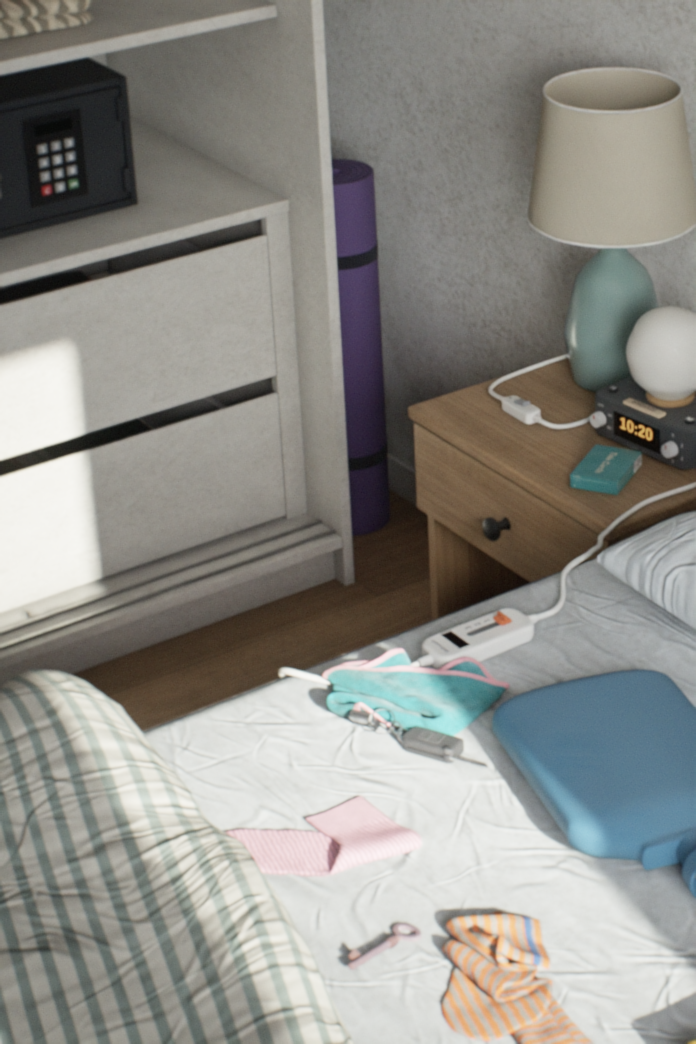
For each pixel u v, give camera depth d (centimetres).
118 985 200.9
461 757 241.4
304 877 225.5
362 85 389.1
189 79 381.9
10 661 352.0
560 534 301.4
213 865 212.4
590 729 237.3
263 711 250.8
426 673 253.3
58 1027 196.7
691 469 305.5
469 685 251.9
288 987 194.0
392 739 245.9
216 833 218.8
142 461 366.6
